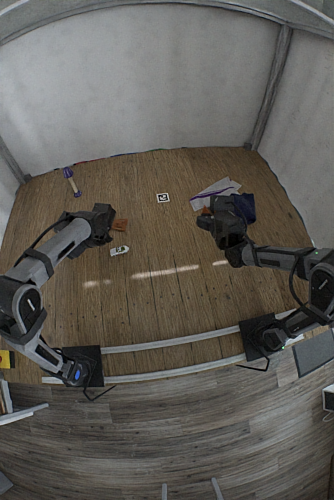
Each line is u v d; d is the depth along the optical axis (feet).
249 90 2.335
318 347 4.065
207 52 1.752
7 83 1.441
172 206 2.732
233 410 3.571
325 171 1.955
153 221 2.621
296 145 2.342
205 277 2.283
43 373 1.761
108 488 2.503
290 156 2.565
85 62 1.652
